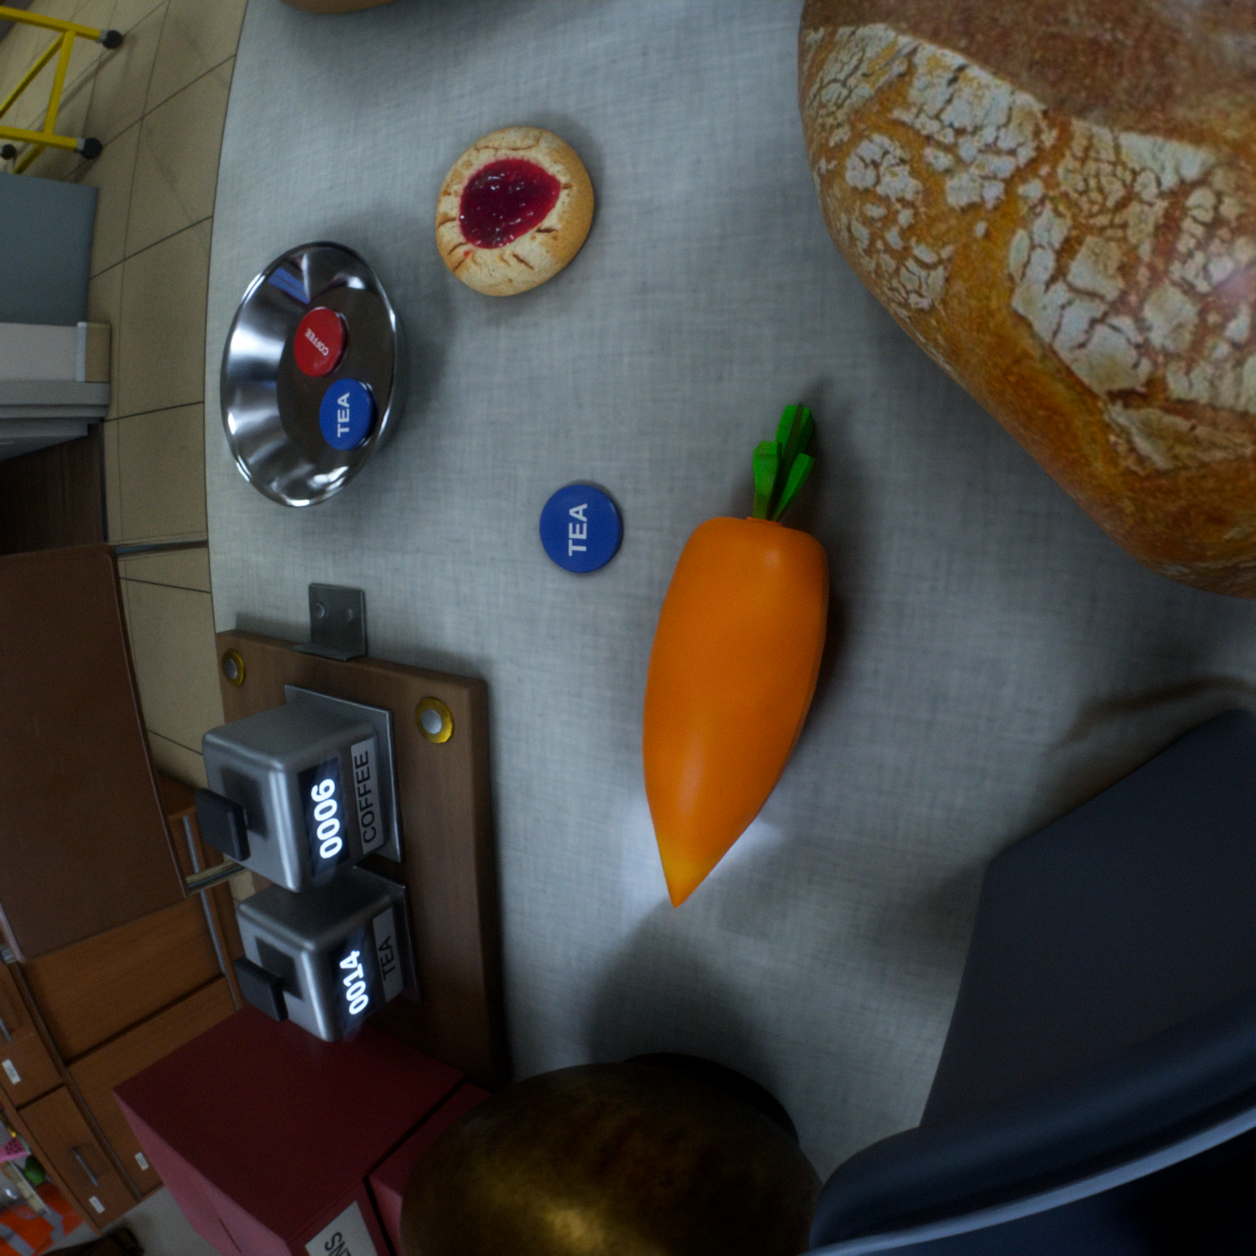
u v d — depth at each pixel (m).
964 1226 0.052
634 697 0.220
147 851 0.608
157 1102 0.235
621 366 0.201
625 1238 0.139
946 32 0.082
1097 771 0.162
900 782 0.188
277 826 0.220
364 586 0.264
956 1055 0.102
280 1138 0.232
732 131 0.171
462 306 0.221
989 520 0.165
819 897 0.205
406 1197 0.178
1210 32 0.052
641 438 0.203
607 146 0.188
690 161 0.179
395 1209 0.220
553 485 0.219
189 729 1.707
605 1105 0.181
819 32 0.104
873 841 0.194
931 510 0.171
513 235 0.193
